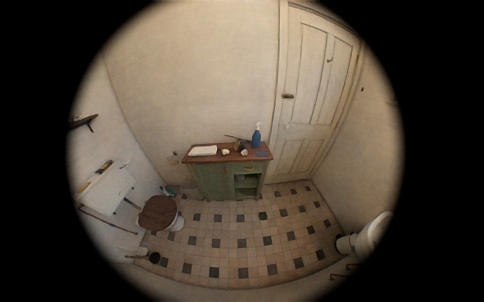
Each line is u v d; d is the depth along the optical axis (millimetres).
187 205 1143
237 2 247
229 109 733
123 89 502
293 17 281
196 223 946
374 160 425
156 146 926
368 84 368
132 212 665
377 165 395
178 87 594
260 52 468
